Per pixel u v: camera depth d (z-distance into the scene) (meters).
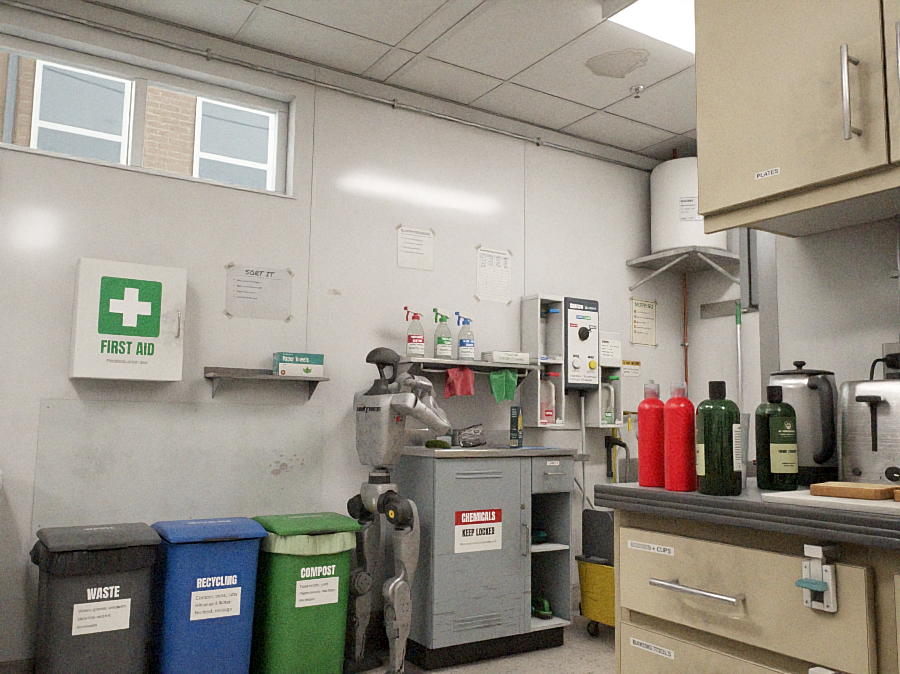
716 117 1.594
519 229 4.108
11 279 2.803
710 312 4.580
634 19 2.957
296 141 3.456
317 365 3.291
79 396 2.892
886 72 1.297
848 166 1.343
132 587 2.545
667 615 1.272
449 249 3.854
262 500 3.230
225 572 2.708
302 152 3.467
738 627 1.157
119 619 2.515
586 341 4.085
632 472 4.397
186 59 3.218
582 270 4.329
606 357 4.167
